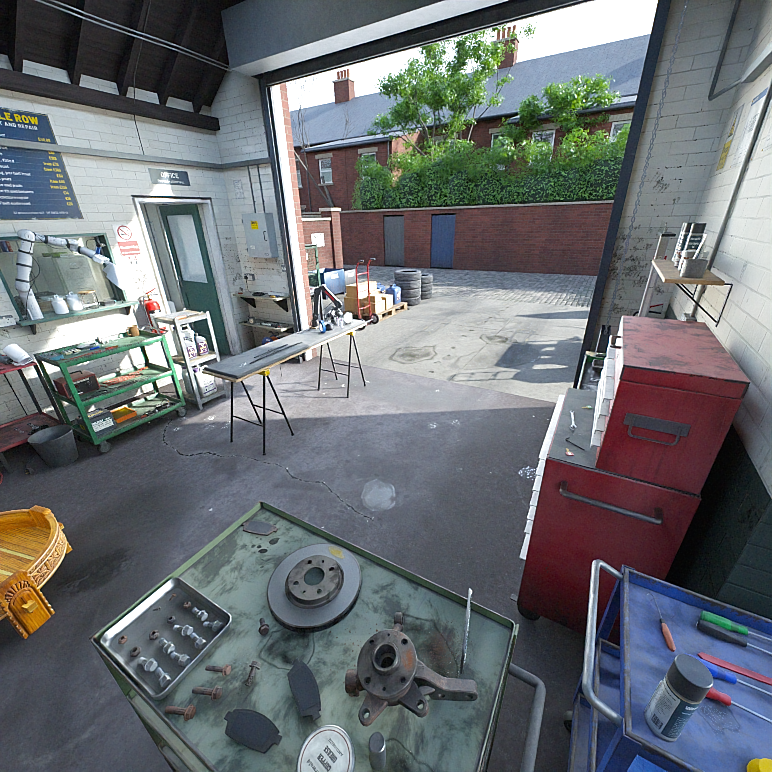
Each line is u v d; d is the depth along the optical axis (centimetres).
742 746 71.9
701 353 114.5
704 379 99.5
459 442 312.2
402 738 71.2
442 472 276.2
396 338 584.6
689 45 223.8
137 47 316.8
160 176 389.0
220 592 100.2
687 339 127.2
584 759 119.7
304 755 62.6
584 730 126.4
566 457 130.4
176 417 364.7
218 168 438.0
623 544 129.0
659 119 242.5
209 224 453.4
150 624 92.3
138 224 380.4
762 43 186.9
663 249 230.2
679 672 66.5
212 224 450.7
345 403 383.3
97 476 282.1
